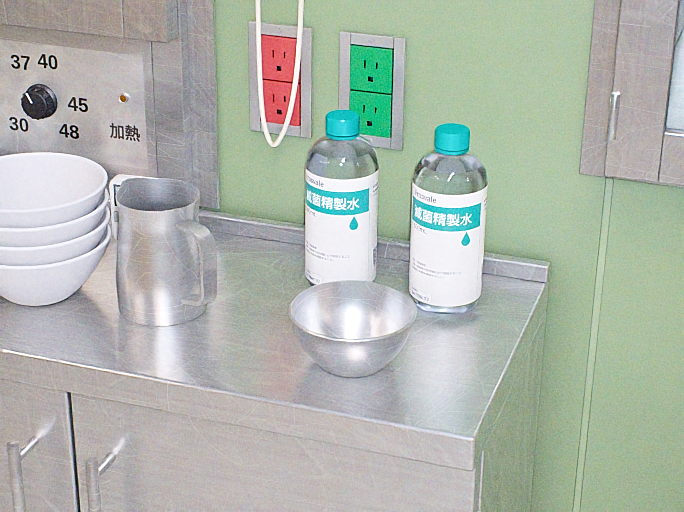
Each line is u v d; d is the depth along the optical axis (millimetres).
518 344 1337
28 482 1401
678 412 1486
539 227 1451
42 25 1487
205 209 1574
